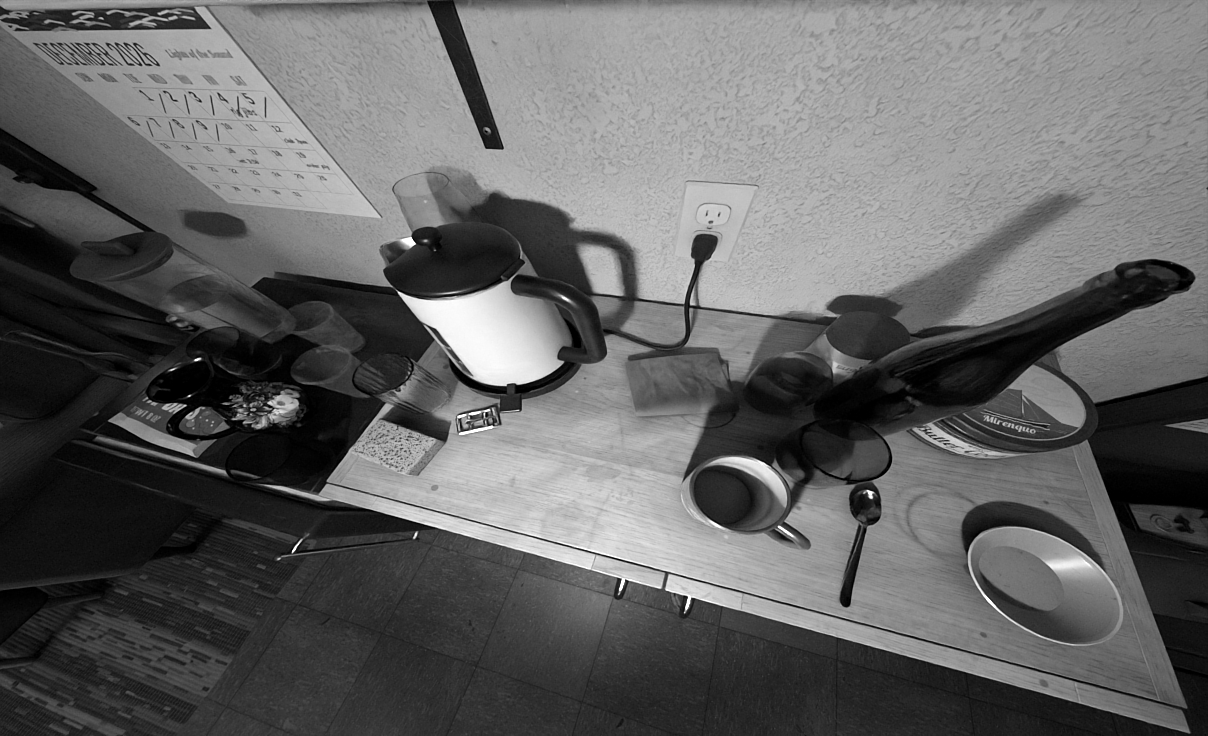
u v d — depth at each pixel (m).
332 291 0.687
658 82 0.278
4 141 0.522
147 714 0.973
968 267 0.372
